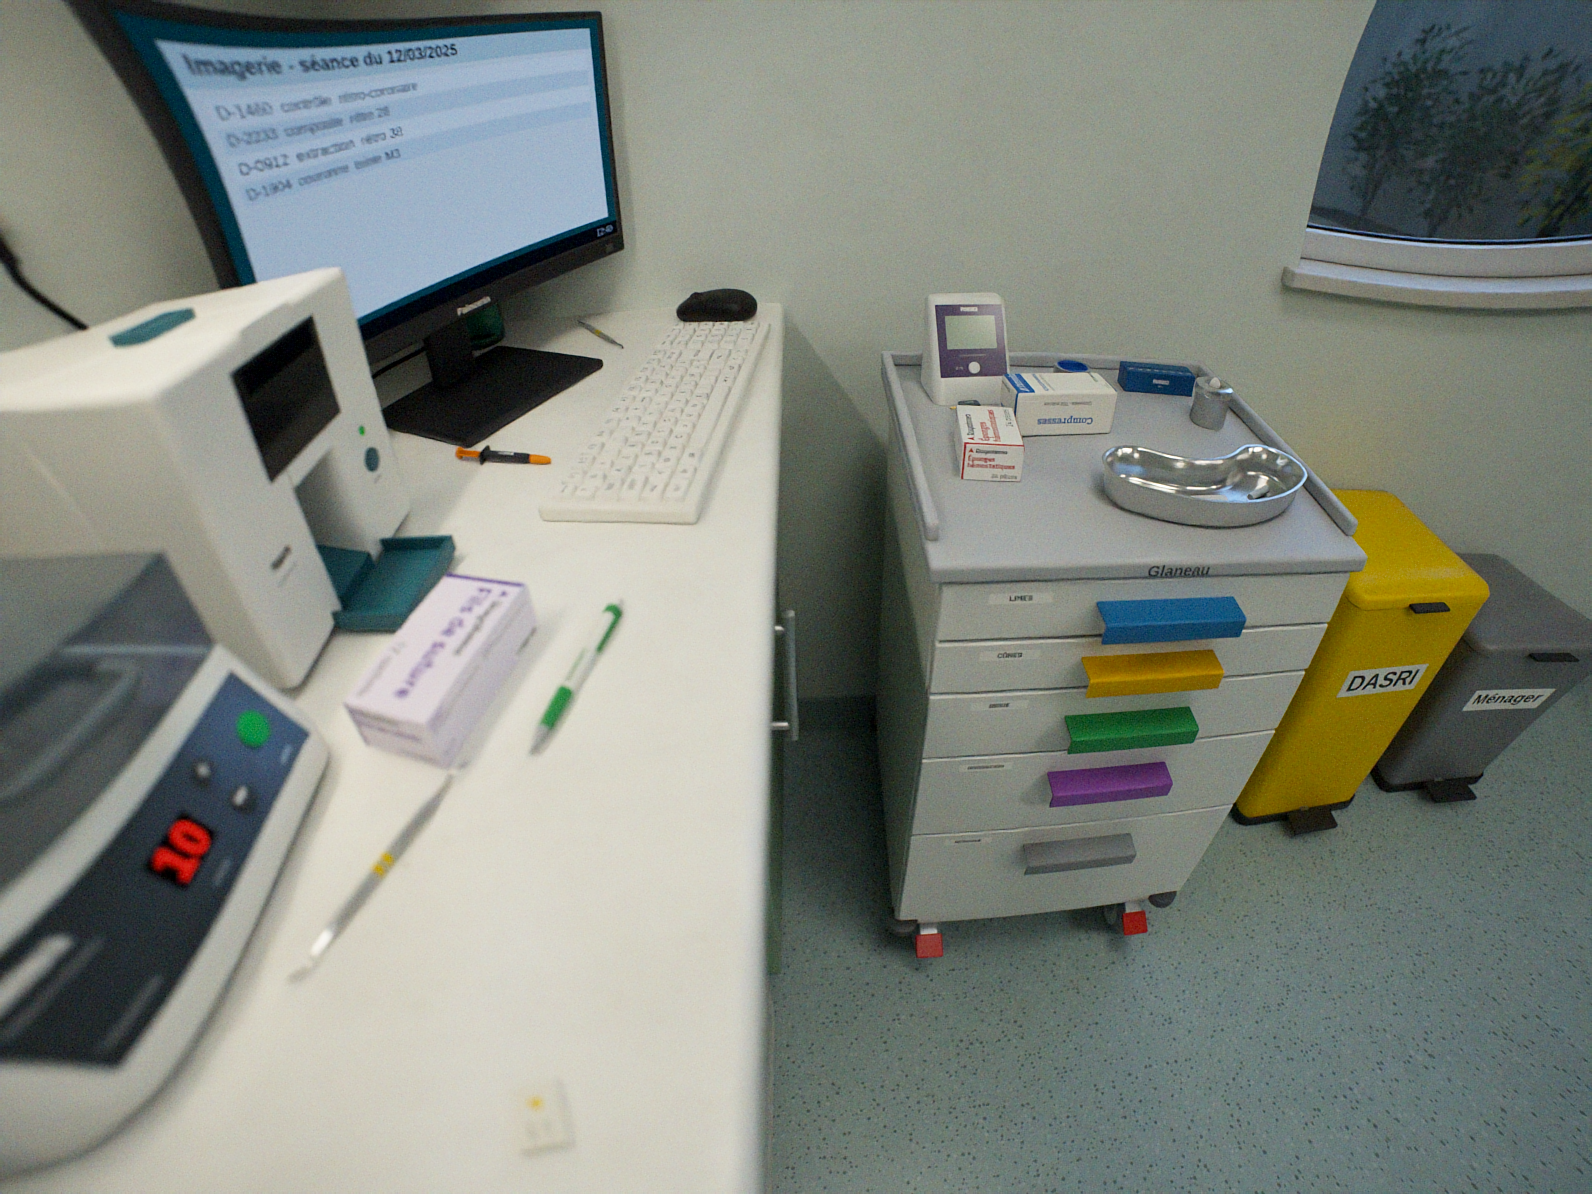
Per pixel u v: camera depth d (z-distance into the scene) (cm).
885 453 120.0
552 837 37.8
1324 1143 85.2
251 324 38.9
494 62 66.3
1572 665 107.2
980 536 68.2
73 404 31.5
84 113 49.4
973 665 72.7
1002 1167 87.6
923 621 77.8
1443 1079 90.4
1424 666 104.6
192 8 43.4
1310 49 78.6
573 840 37.7
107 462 33.6
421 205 65.9
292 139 51.3
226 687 35.1
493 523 61.9
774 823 101.0
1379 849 121.6
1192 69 81.4
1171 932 115.5
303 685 46.7
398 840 36.5
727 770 41.4
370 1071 26.9
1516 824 122.4
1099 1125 90.8
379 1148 24.5
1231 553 65.2
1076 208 95.3
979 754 81.0
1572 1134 86.6
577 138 81.2
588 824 38.5
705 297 97.4
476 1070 27.5
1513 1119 87.3
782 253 100.6
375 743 41.9
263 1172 23.8
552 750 42.6
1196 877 123.6
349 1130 24.9
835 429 117.5
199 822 30.4
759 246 99.9
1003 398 84.3
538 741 42.3
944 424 85.8
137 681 27.1
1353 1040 95.1
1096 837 92.1
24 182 45.7
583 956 32.5
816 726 157.1
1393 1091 89.4
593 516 60.8
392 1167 24.0
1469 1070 91.2
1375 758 120.4
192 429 34.4
